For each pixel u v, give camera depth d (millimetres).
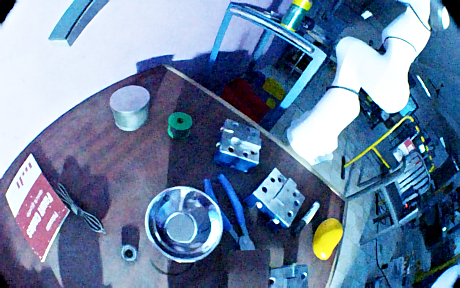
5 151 106
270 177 336
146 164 311
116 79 400
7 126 101
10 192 104
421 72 2755
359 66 272
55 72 192
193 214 276
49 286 77
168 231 250
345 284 743
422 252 1447
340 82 333
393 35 168
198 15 472
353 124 2406
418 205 2237
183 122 373
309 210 370
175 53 550
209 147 390
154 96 421
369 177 1625
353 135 2111
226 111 484
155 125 370
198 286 216
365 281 780
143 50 412
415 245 1410
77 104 316
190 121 369
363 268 859
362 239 1039
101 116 326
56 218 165
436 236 1405
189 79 516
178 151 355
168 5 339
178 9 382
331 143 446
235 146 349
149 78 458
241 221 301
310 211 365
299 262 295
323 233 306
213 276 235
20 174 143
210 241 223
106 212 229
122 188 266
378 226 1217
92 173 253
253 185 373
